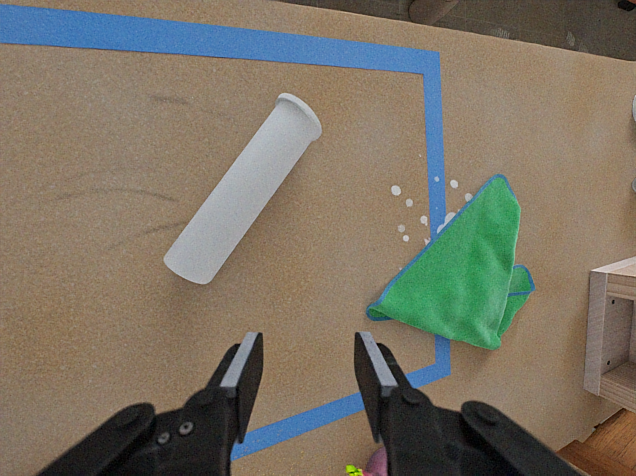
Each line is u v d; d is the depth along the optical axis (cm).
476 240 28.2
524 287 31.5
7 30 14.6
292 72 20.2
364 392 9.1
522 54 28.2
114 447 5.3
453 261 27.6
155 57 17.2
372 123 23.0
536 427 36.5
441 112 25.3
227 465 6.7
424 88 24.4
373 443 26.7
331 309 23.5
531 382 34.9
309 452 24.3
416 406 6.4
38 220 16.0
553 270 34.0
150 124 17.5
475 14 129.9
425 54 24.0
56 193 16.1
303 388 23.4
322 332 23.4
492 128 27.8
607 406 43.1
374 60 22.4
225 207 16.0
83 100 16.1
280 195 20.9
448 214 26.9
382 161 23.7
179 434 5.6
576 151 33.1
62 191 16.2
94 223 17.0
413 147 24.7
